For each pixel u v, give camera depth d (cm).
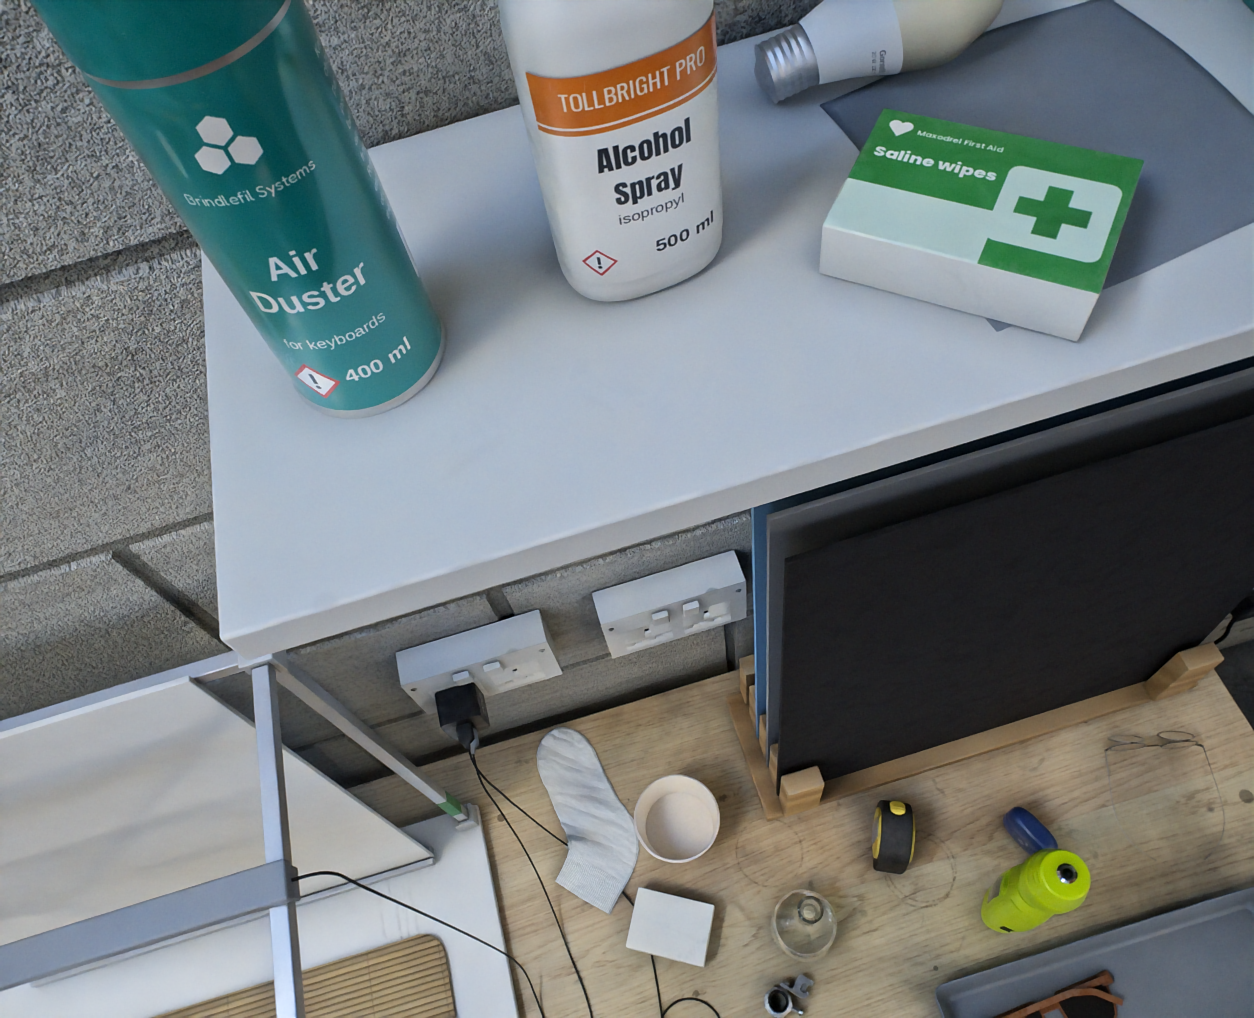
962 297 34.7
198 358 53.3
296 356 33.7
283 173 27.1
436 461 35.1
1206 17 41.6
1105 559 73.2
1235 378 62.2
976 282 33.8
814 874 102.8
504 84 44.3
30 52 37.5
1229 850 98.7
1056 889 76.9
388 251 32.2
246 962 104.7
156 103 24.4
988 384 33.7
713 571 90.4
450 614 87.3
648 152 31.6
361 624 34.4
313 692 69.2
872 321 35.7
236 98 24.8
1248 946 94.0
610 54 28.2
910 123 36.9
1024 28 42.8
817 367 35.0
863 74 41.1
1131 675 103.2
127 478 60.2
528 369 36.7
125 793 72.9
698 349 36.1
